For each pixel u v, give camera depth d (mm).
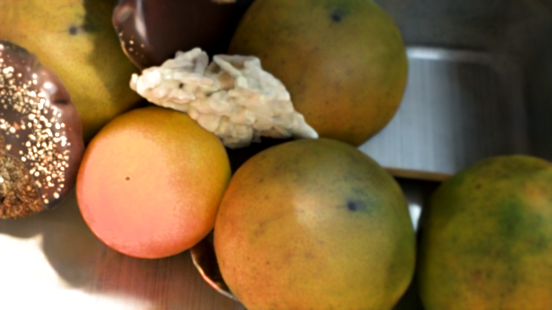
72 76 357
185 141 338
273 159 330
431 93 418
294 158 327
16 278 378
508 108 413
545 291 295
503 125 409
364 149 404
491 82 420
